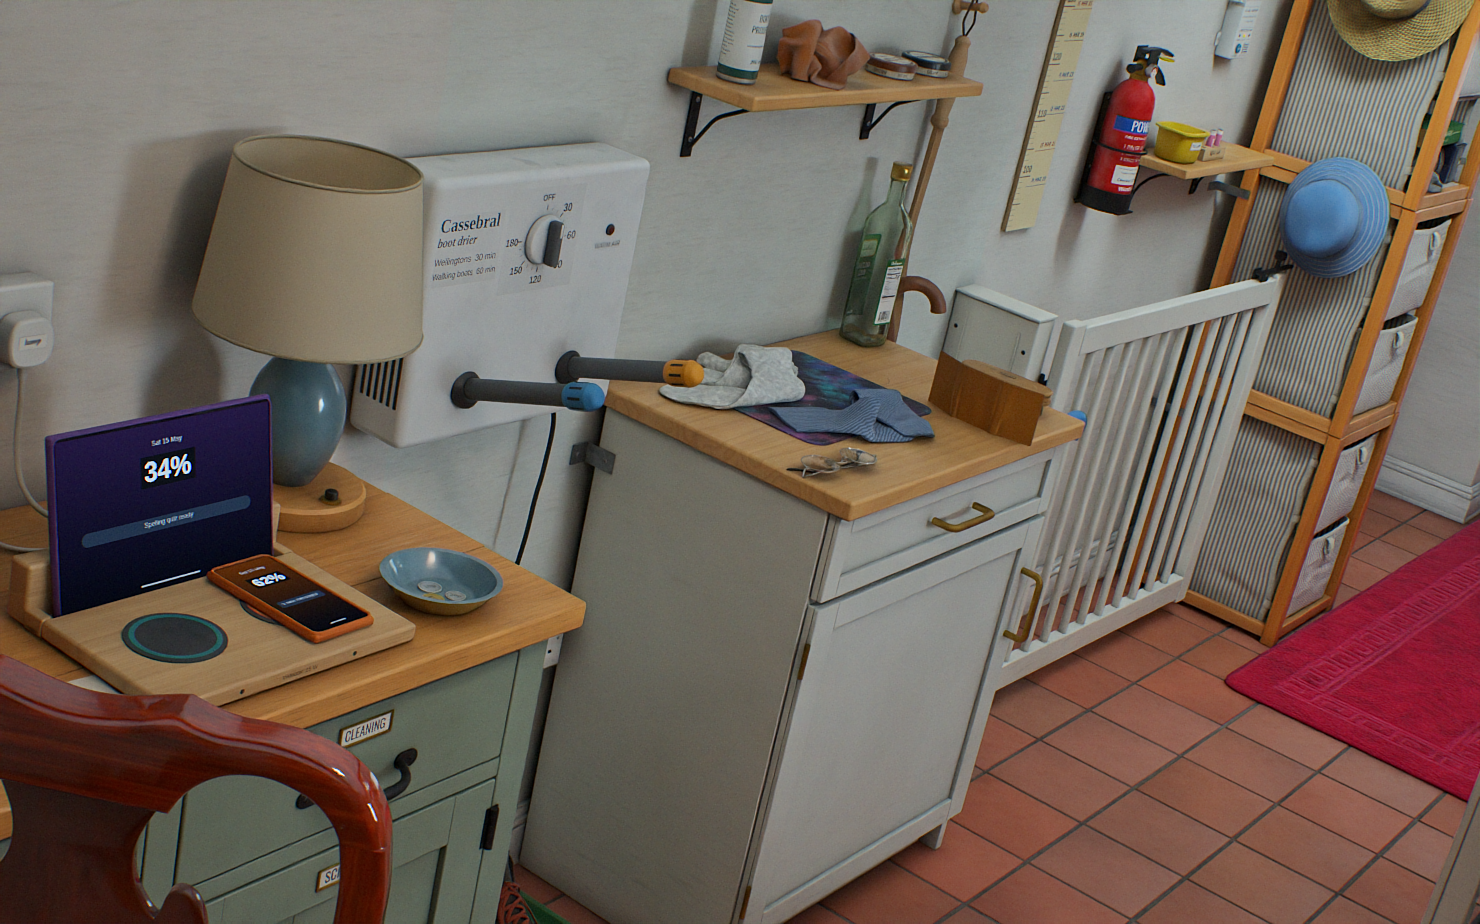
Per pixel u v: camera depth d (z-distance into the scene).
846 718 2.836
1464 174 4.281
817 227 3.076
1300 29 4.104
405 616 1.983
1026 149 3.501
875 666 2.847
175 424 1.880
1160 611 4.451
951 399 2.943
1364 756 3.984
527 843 3.029
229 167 2.022
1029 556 3.119
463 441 2.594
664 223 2.760
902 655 2.905
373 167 2.134
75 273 2.008
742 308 2.996
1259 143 4.194
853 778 2.932
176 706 1.272
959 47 3.145
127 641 1.786
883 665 2.867
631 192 2.516
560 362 2.528
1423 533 5.290
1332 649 4.430
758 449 2.660
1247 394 4.240
